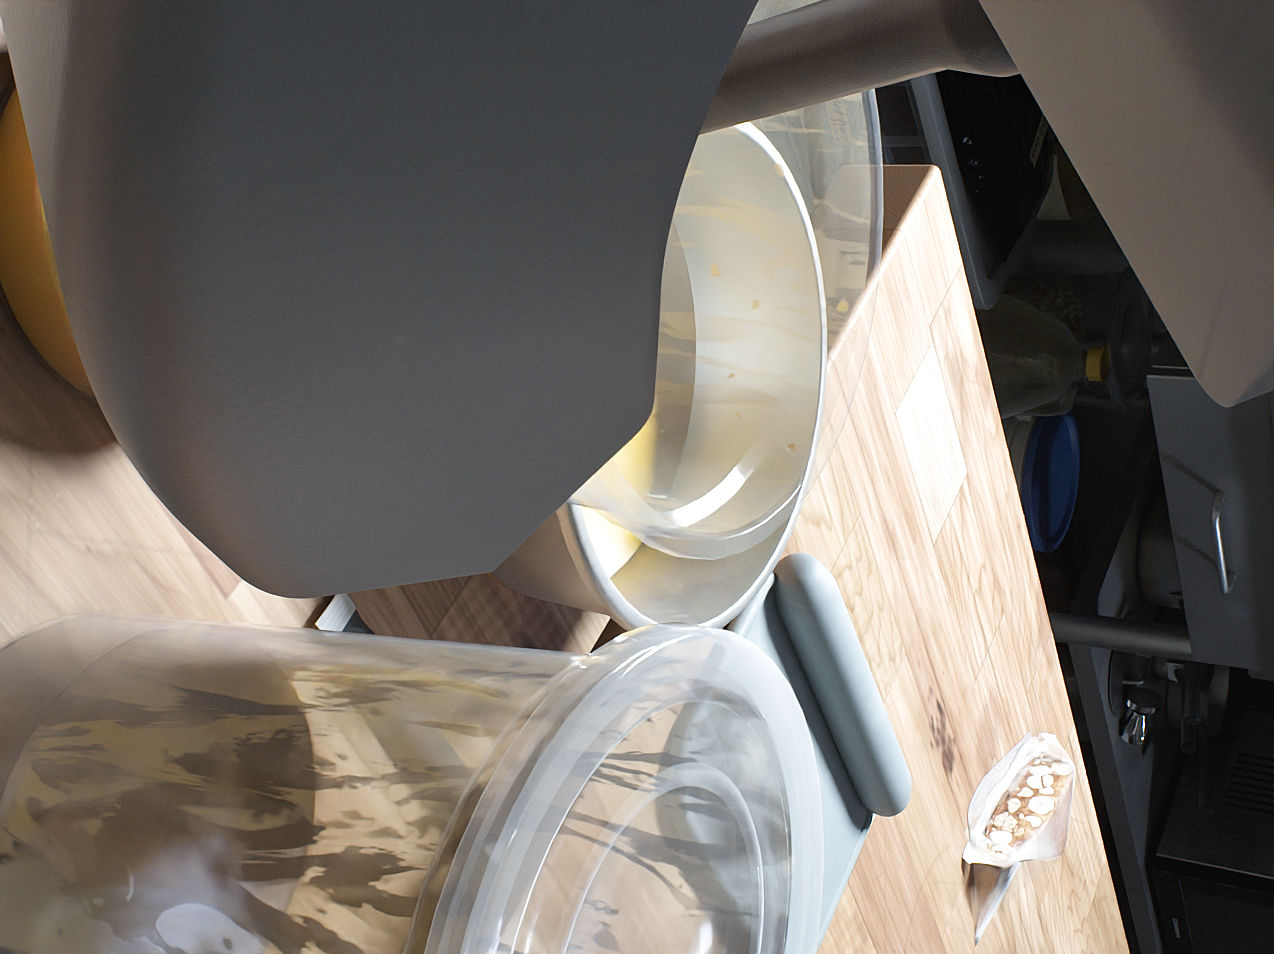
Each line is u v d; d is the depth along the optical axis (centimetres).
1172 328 11.8
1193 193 10.5
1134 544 274.6
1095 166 12.1
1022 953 87.5
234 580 40.0
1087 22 11.1
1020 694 83.4
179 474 6.9
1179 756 313.7
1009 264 206.8
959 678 76.0
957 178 190.2
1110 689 269.1
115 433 7.0
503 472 7.8
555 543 44.6
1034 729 85.7
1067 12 11.4
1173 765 310.5
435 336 6.0
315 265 5.3
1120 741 278.5
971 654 77.0
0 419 34.1
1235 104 9.5
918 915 74.4
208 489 7.1
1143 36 10.3
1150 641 230.3
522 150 5.0
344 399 6.4
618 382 7.0
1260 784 303.4
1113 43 10.8
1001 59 19.0
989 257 204.4
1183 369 191.6
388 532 8.3
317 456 7.0
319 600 42.6
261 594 40.8
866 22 20.2
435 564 9.2
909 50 20.0
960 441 73.4
